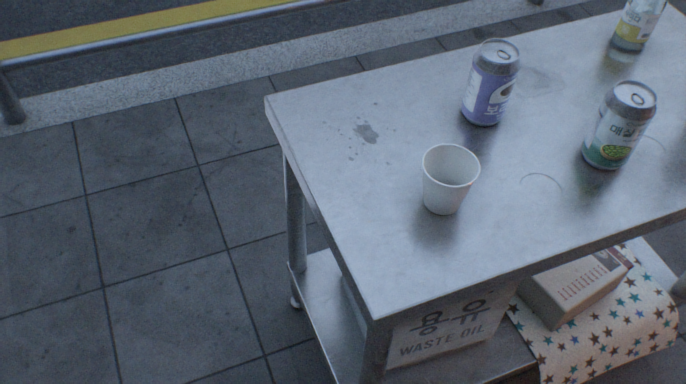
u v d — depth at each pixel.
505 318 1.229
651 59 1.040
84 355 1.319
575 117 0.941
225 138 1.752
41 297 1.406
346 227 0.792
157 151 1.711
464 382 1.140
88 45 1.694
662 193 0.846
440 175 0.824
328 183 0.839
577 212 0.820
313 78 1.934
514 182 0.851
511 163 0.874
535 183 0.851
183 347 1.338
